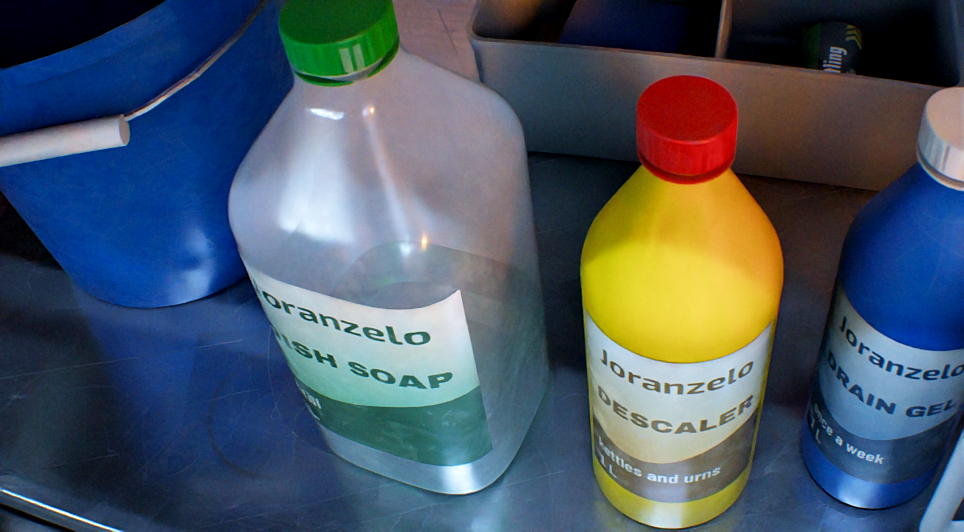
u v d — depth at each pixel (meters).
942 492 0.432
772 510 0.547
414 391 0.494
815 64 0.678
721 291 0.410
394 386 0.496
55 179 0.570
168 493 0.598
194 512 0.589
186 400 0.637
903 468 0.498
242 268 0.683
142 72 0.526
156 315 0.682
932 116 0.378
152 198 0.597
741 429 0.484
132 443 0.622
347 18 0.403
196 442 0.618
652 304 0.415
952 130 0.372
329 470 0.596
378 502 0.580
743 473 0.531
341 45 0.397
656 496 0.518
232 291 0.686
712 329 0.415
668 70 0.635
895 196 0.416
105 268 0.647
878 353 0.440
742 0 0.752
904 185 0.411
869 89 0.602
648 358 0.432
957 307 0.408
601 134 0.695
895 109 0.608
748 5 0.753
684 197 0.394
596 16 0.759
